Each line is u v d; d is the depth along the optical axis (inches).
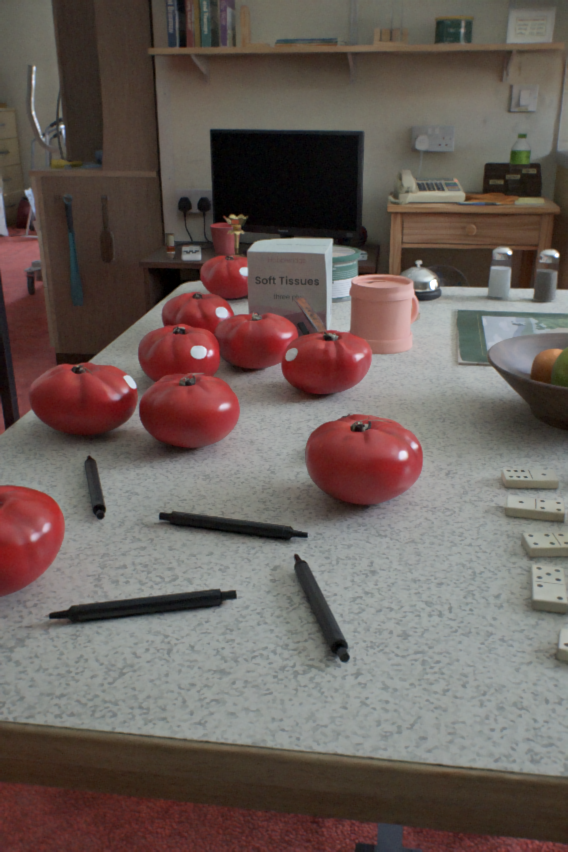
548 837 21.15
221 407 31.74
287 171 111.31
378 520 27.63
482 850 50.18
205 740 18.30
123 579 24.36
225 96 117.74
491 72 111.86
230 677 20.25
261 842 50.80
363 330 45.10
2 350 84.83
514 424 35.50
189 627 22.16
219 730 18.57
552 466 31.52
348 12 111.63
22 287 196.56
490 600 23.25
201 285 61.41
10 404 86.98
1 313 83.60
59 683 20.08
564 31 108.88
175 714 19.06
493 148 115.30
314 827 51.82
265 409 37.35
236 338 40.88
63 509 28.48
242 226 116.78
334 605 23.07
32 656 21.05
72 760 18.84
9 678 20.27
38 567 22.83
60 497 29.33
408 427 35.25
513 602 23.16
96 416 33.05
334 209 110.44
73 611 22.21
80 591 23.79
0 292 83.17
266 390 39.72
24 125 285.37
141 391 39.69
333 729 18.58
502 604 23.07
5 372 85.70
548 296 55.55
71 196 126.32
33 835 51.38
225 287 55.57
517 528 27.07
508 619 22.41
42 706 19.33
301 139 109.03
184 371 38.31
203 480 30.55
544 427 35.17
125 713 19.10
